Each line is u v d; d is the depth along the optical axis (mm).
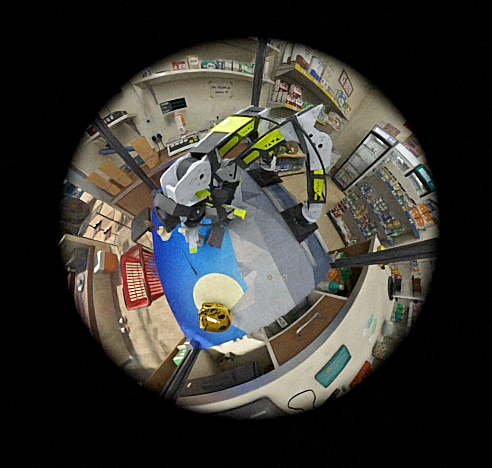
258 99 262
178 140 469
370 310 154
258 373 119
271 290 348
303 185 1743
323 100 482
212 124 666
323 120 694
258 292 342
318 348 124
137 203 512
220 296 322
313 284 362
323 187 1867
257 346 407
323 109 536
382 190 529
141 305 252
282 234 448
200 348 197
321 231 1356
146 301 331
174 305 268
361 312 159
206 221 439
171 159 471
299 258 410
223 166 284
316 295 453
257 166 640
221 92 368
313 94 432
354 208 974
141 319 523
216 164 147
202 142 128
